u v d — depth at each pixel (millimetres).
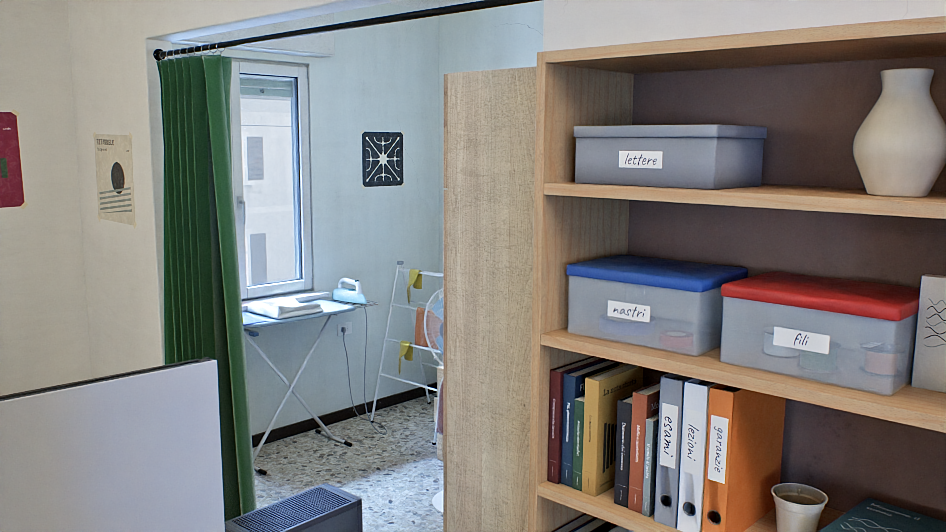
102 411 1324
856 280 1483
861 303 1225
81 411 1300
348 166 5183
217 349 3239
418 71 5528
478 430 2439
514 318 2291
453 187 2401
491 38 5303
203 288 3242
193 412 1438
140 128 3452
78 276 4028
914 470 1448
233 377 3224
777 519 1433
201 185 3184
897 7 1404
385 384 5624
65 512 1300
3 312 3793
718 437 1395
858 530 1340
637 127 1455
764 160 1579
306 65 4902
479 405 2424
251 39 2883
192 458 1447
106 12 3564
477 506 2477
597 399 1577
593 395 1582
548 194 1565
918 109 1186
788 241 1563
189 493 1450
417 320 5172
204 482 1469
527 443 2308
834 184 1492
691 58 1433
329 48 4781
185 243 3285
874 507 1426
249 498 3337
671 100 1702
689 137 1391
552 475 1673
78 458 1305
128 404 1353
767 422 1488
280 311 4467
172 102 3235
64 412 1282
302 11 2629
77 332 4054
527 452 2311
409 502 4147
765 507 1528
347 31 5060
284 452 4806
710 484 1416
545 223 1588
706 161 1374
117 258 3756
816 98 1498
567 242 1648
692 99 1669
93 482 1326
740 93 1597
